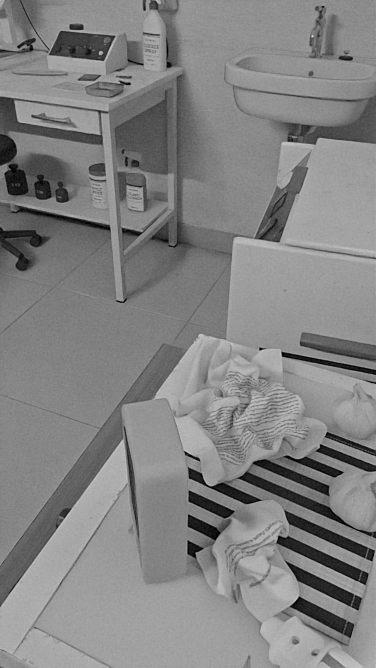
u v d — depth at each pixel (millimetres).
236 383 539
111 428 605
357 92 1549
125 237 2560
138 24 2042
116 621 390
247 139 2132
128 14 2035
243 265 695
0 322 2007
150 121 2247
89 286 2214
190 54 2031
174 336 1958
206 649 376
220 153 2209
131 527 448
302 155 982
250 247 677
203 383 581
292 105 1633
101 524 452
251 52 1847
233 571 414
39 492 1416
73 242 2513
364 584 413
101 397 1702
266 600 397
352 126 1955
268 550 416
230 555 419
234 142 2159
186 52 2032
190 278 2277
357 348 700
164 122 2226
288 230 674
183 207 2422
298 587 403
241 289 718
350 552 434
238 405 519
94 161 2465
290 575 404
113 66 1963
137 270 2321
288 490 480
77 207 2338
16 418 1624
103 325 2003
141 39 2070
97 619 391
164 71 1994
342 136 1988
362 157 889
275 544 438
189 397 539
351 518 431
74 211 2306
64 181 2595
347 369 745
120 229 1943
